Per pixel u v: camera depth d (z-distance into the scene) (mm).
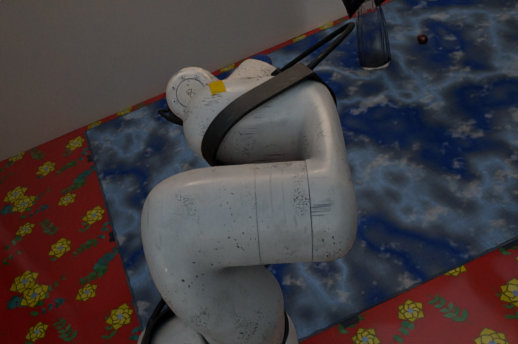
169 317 632
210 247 474
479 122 1326
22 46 1526
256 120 545
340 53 1657
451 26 1622
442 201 1188
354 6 1293
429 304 1032
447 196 1194
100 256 1312
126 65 1651
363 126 1411
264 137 549
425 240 1130
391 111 1424
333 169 480
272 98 543
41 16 1500
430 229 1145
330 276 1123
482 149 1264
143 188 1444
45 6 1490
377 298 1063
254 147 554
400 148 1327
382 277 1093
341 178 477
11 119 1625
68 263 1321
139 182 1464
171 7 1602
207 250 475
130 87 1692
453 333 983
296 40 1770
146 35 1622
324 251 477
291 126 545
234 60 1758
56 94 1629
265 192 472
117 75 1658
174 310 495
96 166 1554
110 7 1546
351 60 1619
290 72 558
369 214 1209
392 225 1175
